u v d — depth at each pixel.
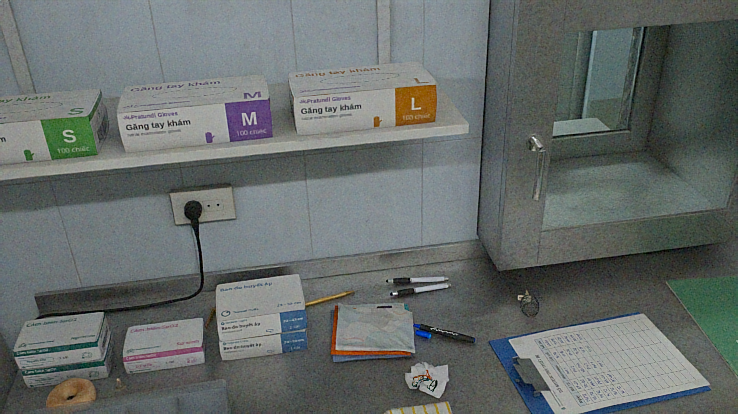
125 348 1.310
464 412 1.206
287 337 1.332
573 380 1.258
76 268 1.466
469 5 1.330
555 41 1.236
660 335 1.357
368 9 1.300
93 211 1.407
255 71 1.322
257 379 1.291
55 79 1.266
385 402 1.232
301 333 1.334
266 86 1.131
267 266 1.530
